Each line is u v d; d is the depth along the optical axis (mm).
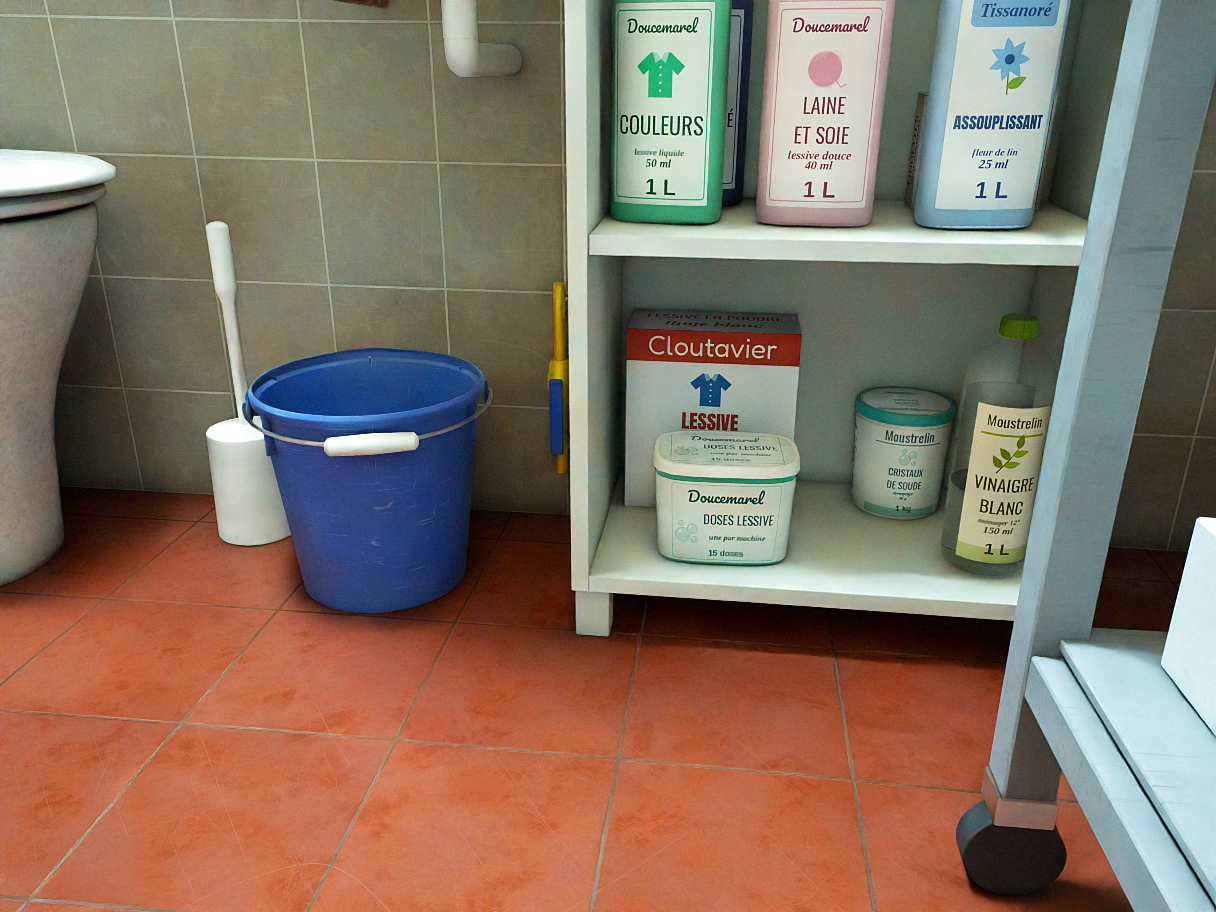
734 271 1148
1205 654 555
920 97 1010
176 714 916
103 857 755
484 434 1290
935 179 889
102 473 1384
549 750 868
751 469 972
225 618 1072
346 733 890
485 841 768
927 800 813
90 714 917
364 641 1029
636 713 917
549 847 762
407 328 1249
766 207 921
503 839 770
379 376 1192
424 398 1193
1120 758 548
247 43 1145
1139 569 1185
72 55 1176
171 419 1339
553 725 900
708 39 864
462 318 1235
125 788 825
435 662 994
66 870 744
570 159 850
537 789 822
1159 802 500
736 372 1081
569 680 965
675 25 863
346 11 1119
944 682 967
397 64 1133
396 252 1214
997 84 849
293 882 731
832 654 1010
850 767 850
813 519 1127
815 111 876
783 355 1068
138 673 977
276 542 1240
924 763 856
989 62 843
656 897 718
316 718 910
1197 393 1157
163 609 1089
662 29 867
